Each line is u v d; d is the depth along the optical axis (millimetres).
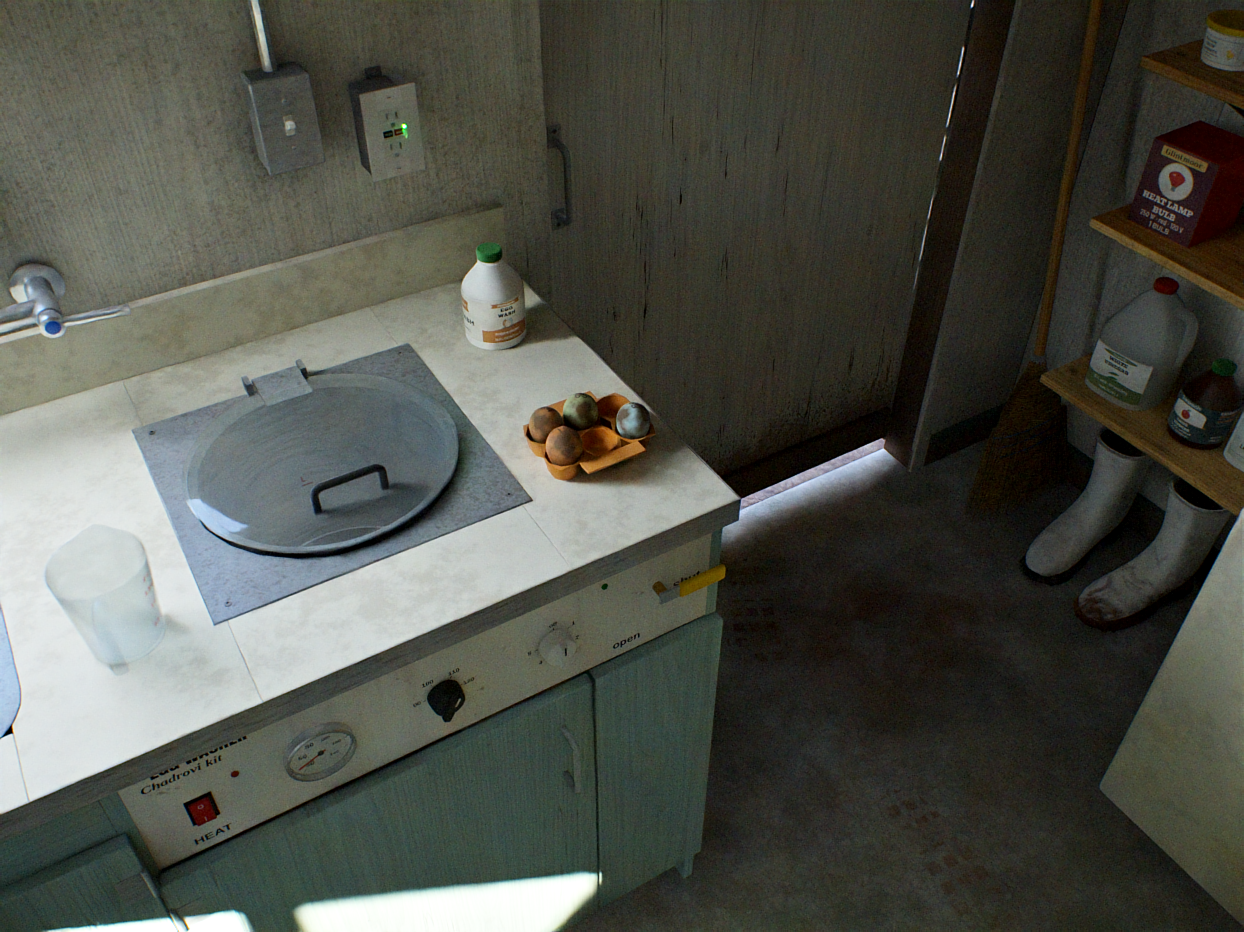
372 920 1408
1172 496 2203
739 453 2455
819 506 2590
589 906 1715
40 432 1375
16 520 1258
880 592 2388
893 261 2347
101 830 1087
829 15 1874
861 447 2766
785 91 1920
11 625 1141
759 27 1813
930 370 2491
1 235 1286
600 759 1477
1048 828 1967
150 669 1100
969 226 2238
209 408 1410
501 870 1506
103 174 1313
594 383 1457
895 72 2031
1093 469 2377
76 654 1114
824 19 1874
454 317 1572
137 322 1422
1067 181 2157
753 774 2047
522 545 1232
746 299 2176
